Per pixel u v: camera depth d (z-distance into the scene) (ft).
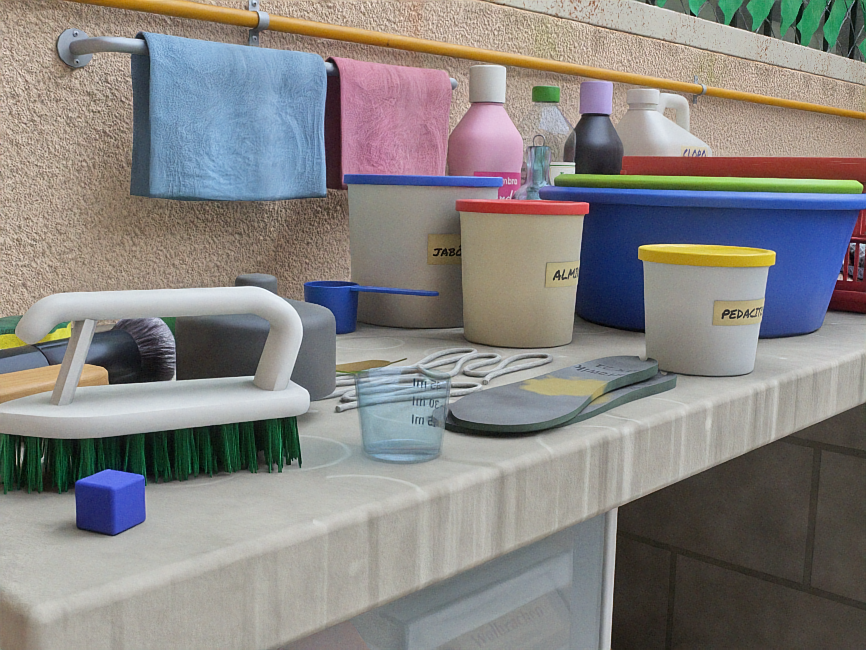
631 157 4.131
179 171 2.843
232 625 1.239
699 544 4.705
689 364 2.370
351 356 2.536
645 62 5.017
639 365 2.294
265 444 1.582
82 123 2.870
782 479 4.389
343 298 2.865
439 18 3.897
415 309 2.997
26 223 2.783
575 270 2.743
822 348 2.804
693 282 2.327
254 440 1.647
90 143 2.895
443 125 3.639
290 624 1.310
